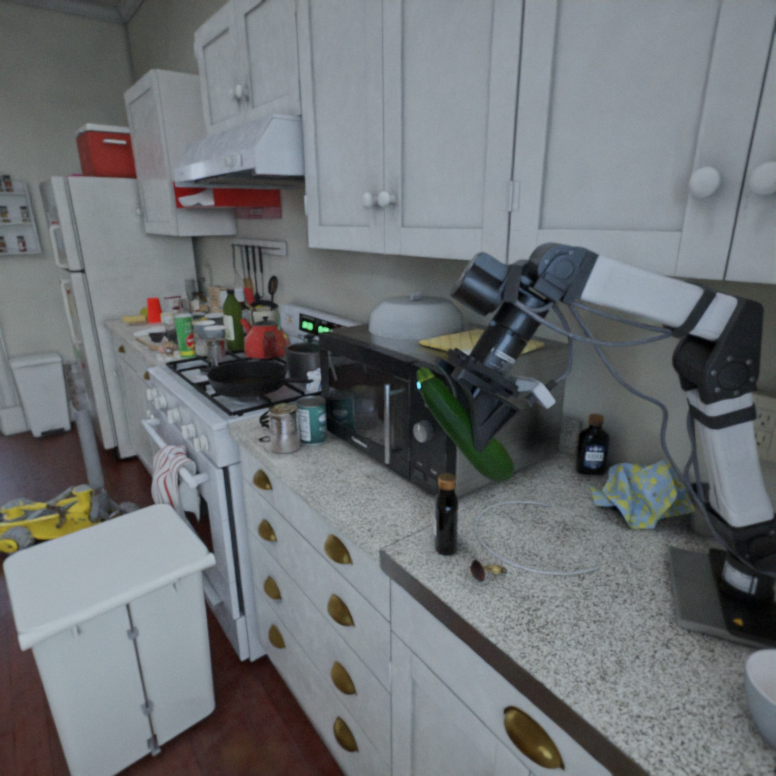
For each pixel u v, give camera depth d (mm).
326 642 1271
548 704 654
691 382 710
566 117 805
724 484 709
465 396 721
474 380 633
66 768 1470
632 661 690
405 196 1142
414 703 989
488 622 757
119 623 1331
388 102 1116
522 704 727
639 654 701
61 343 3797
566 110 803
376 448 1212
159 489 1703
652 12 683
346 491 1119
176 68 2979
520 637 730
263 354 2047
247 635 1741
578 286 623
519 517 1017
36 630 1168
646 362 1097
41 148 3462
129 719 1421
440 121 1017
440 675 882
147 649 1402
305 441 1342
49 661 1241
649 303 638
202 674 1543
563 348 1165
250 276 2709
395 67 1078
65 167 3563
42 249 3595
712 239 669
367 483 1151
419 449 1076
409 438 1100
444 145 1021
